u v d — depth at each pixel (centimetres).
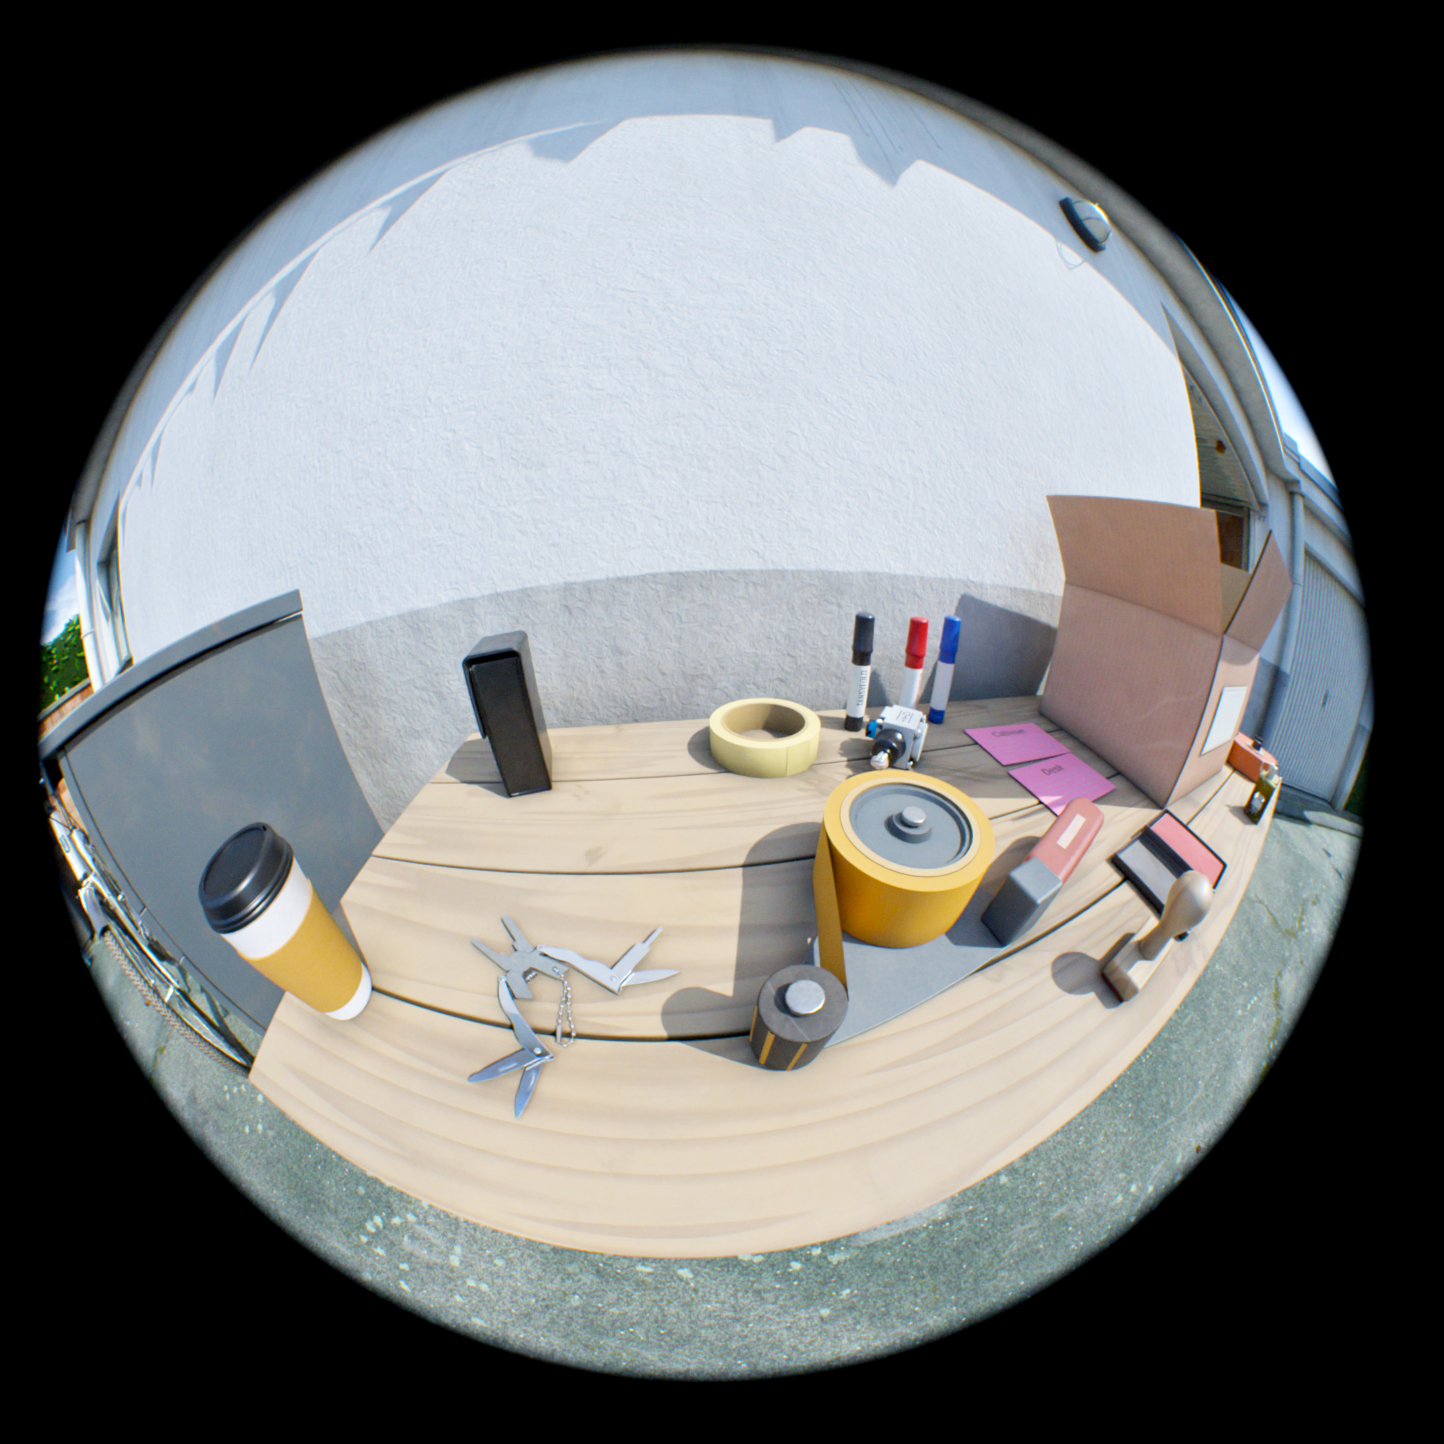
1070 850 14.5
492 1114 8.2
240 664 17.9
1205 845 11.2
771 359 29.1
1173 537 12.9
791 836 25.3
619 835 26.0
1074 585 30.5
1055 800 23.9
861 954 16.1
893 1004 13.1
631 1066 11.6
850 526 37.7
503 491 33.3
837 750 35.3
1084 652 30.5
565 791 31.0
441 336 22.7
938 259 19.2
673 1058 12.0
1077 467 32.5
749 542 38.1
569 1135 8.1
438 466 30.7
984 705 42.9
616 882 22.0
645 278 23.2
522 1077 10.3
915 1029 11.8
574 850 24.6
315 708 29.5
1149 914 11.0
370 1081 7.1
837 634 43.1
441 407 27.4
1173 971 6.6
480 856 23.4
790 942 17.6
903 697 36.2
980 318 23.5
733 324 26.9
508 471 32.4
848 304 25.2
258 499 24.5
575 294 23.4
